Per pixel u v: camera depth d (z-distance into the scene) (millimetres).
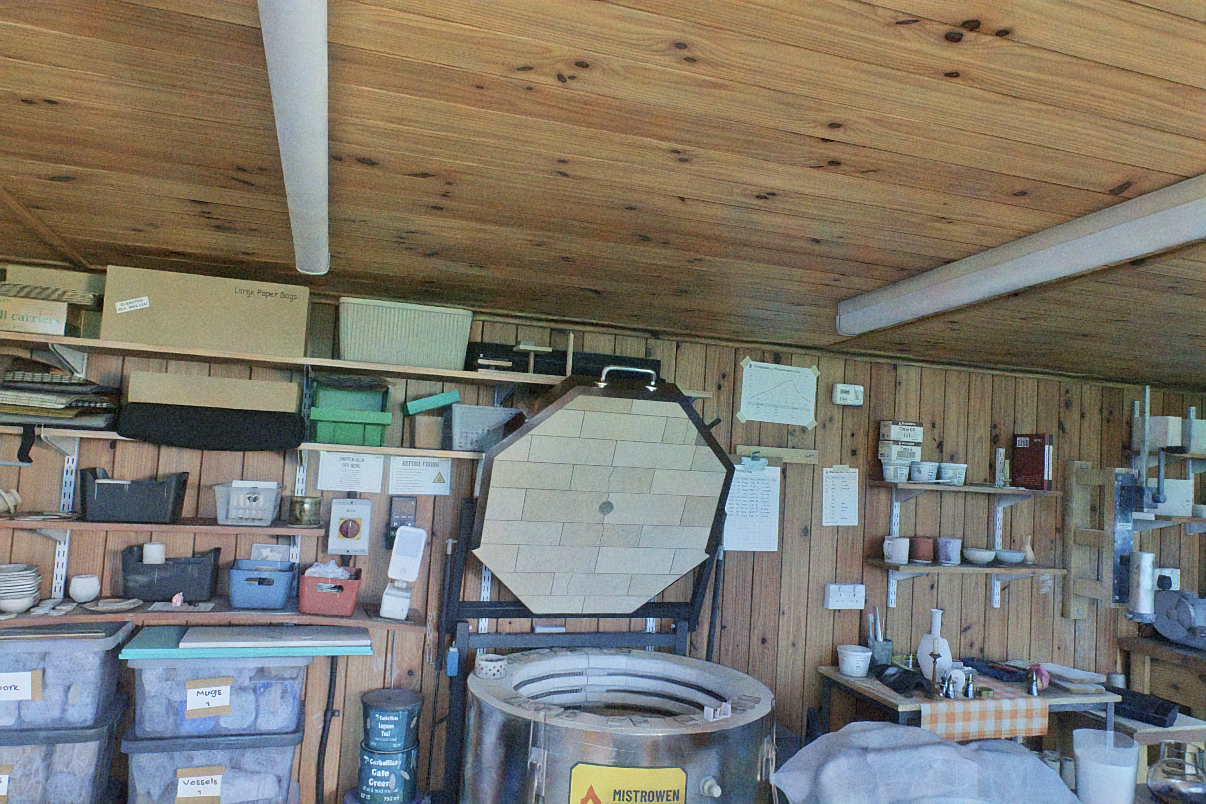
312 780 2545
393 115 1332
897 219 1711
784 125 1307
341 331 2364
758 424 3053
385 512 2641
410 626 2375
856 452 3176
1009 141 1329
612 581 2658
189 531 2243
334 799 2562
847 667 2968
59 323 2129
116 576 2407
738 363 3038
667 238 1904
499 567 2530
